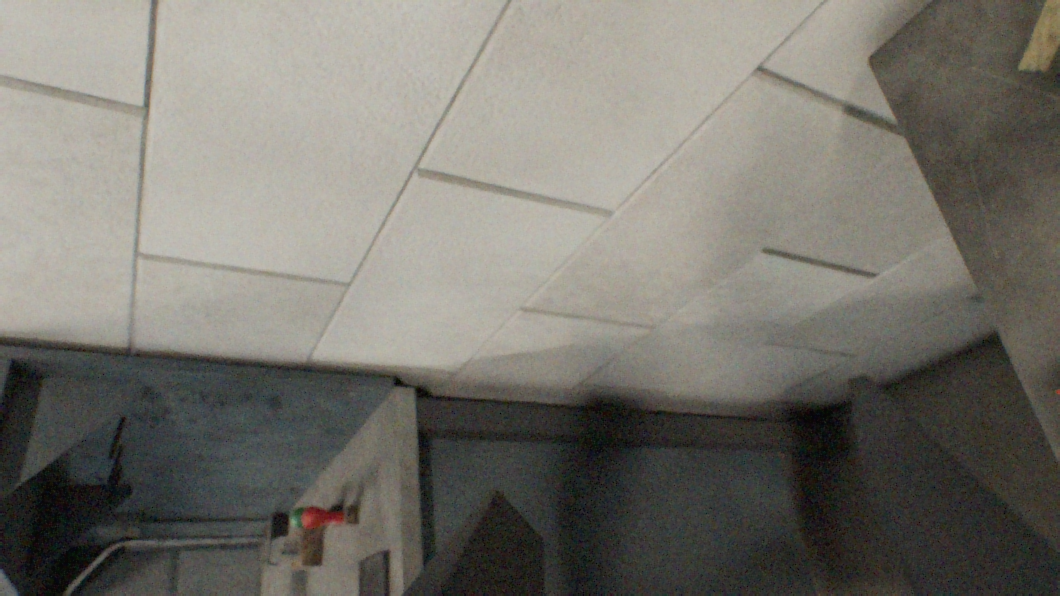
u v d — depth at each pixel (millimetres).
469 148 580
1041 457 1051
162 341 808
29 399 777
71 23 430
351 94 513
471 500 984
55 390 794
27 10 418
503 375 1021
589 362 1017
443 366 968
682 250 768
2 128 498
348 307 791
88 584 1532
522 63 505
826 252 810
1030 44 411
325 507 1210
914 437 53
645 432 1134
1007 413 1102
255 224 635
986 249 420
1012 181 411
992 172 422
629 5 471
